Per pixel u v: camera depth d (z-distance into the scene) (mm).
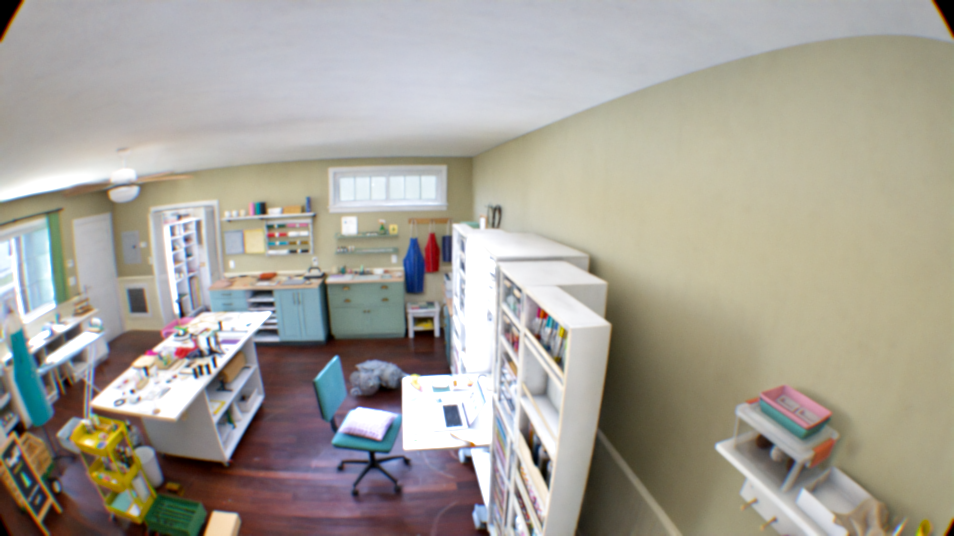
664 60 1047
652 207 1450
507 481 1725
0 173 842
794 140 743
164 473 2299
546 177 2647
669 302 1364
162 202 4914
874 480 437
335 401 2638
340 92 1598
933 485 210
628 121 1563
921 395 357
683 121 1200
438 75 1415
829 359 666
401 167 5514
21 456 967
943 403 272
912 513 247
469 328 2899
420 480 2776
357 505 2449
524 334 1433
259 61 1033
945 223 303
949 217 287
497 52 1138
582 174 2077
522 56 1169
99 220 4301
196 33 696
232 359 3163
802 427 605
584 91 1585
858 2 303
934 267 350
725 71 946
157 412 1854
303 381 4217
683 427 1246
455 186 5729
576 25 876
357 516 2341
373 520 2321
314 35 902
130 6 418
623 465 1617
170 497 1894
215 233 5230
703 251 1166
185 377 2361
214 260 5239
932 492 201
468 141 3724
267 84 1314
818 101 632
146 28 553
